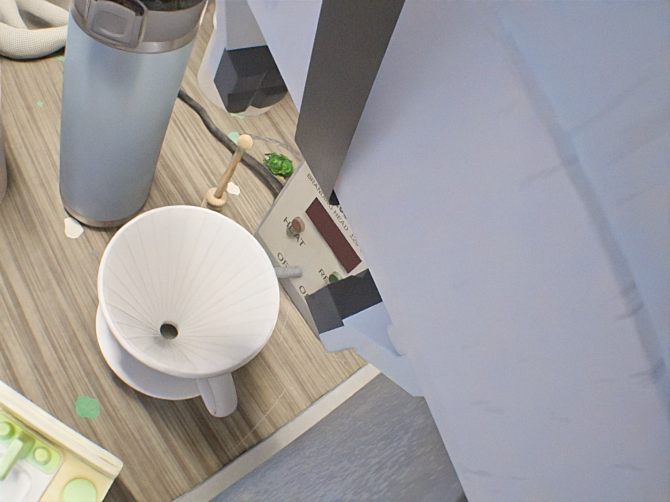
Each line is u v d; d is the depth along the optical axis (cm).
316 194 36.5
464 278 5.3
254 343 29.6
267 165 50.9
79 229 38.9
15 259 35.2
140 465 32.2
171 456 33.5
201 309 35.3
